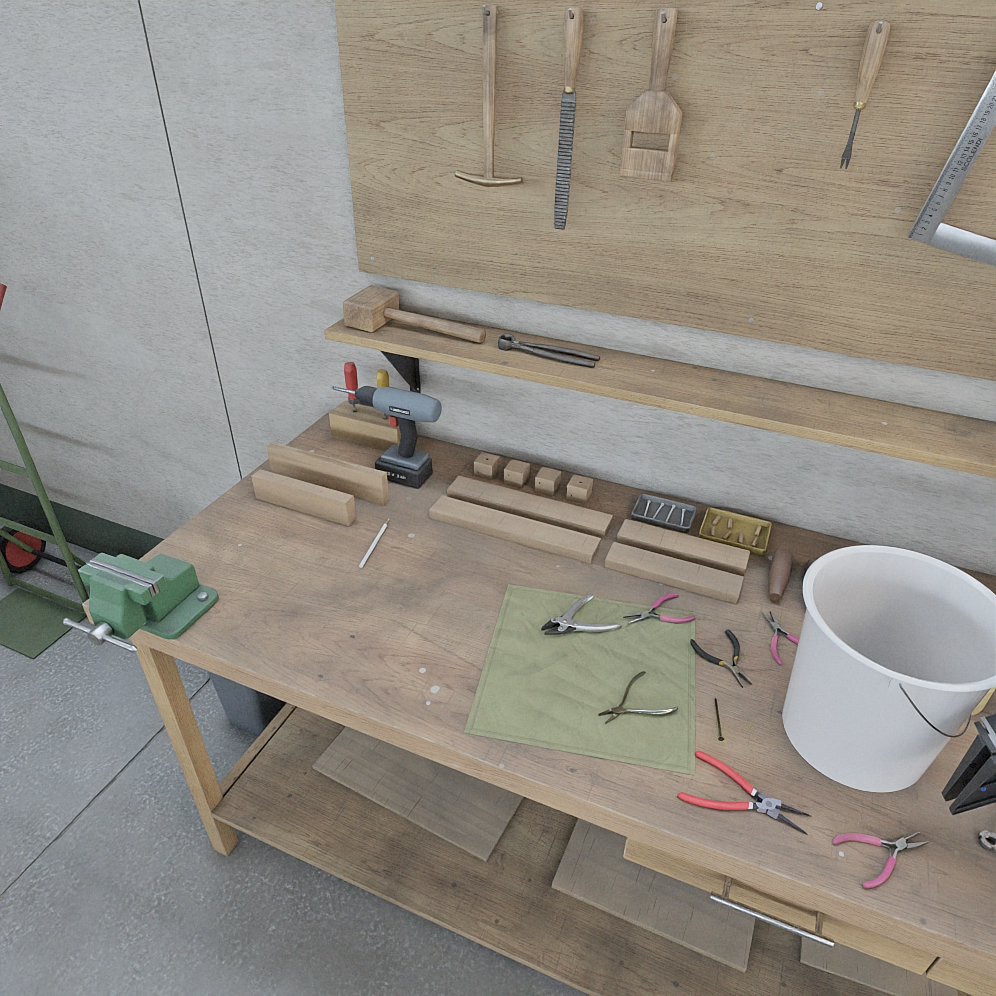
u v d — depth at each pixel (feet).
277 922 5.752
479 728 3.780
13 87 5.907
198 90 5.253
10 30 5.621
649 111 3.991
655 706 3.907
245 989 5.362
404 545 4.971
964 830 3.352
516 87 4.336
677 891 5.282
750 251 4.303
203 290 6.253
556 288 4.911
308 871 6.086
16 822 6.379
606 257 4.665
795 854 3.257
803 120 3.852
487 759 3.636
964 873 3.189
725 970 4.911
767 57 3.768
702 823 3.374
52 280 6.952
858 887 3.138
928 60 3.513
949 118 3.599
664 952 5.001
